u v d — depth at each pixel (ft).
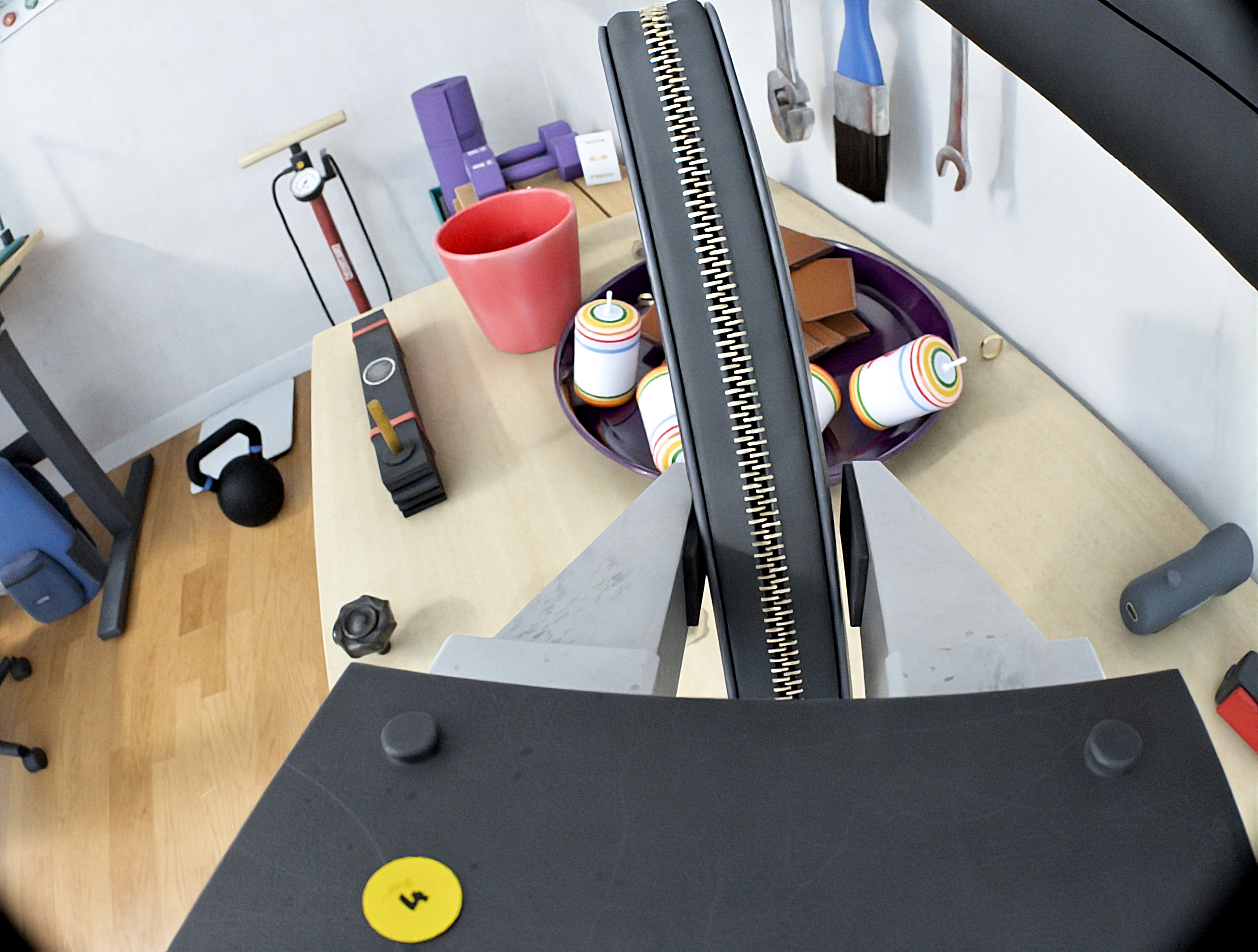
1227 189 0.181
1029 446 1.184
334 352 1.928
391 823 0.174
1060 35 0.230
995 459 1.183
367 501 1.441
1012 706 0.183
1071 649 0.234
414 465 1.309
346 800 0.182
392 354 1.615
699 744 0.195
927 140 1.464
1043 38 0.240
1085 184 1.049
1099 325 1.170
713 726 0.201
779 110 1.730
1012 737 0.172
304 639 3.580
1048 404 1.247
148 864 2.574
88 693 3.481
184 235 4.492
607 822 0.172
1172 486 1.084
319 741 0.205
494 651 0.289
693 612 0.387
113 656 3.692
